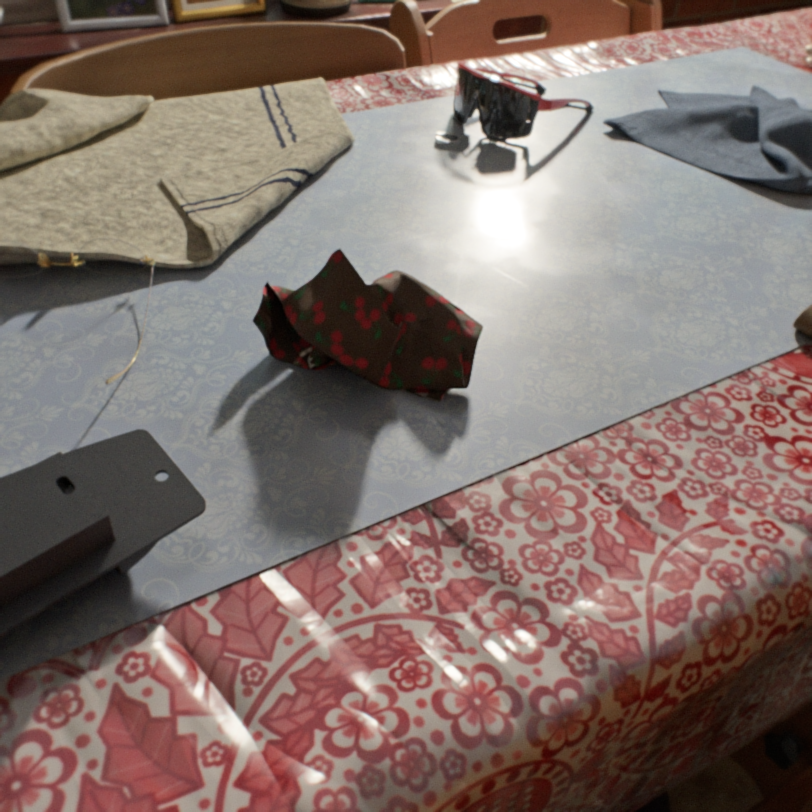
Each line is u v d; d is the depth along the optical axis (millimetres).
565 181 751
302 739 328
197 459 451
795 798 483
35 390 488
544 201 717
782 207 734
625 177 765
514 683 352
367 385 508
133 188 685
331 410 488
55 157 722
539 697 348
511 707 343
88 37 1419
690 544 423
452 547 414
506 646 368
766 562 410
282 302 522
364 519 424
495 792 337
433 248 643
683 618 384
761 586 403
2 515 350
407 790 316
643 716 379
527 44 1195
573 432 485
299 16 1583
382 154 775
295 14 1588
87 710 337
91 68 846
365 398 499
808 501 443
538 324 570
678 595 393
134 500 392
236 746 327
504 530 425
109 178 697
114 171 707
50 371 502
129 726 333
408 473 451
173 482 402
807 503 442
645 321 580
